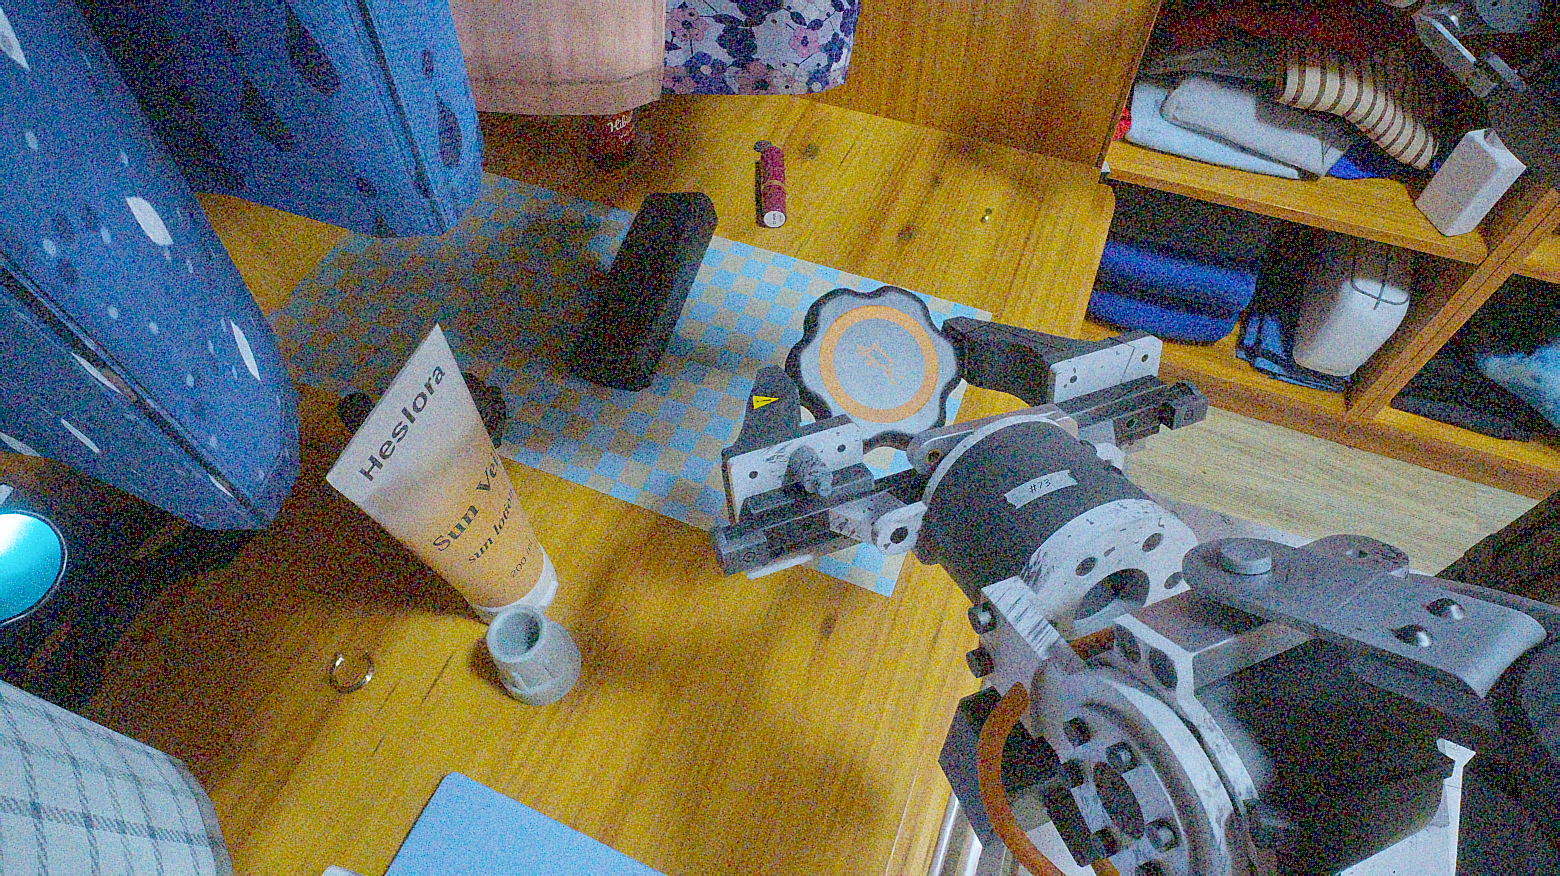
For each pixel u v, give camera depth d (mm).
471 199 114
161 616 510
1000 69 682
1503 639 143
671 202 644
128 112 88
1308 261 1613
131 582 473
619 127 691
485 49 142
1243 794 158
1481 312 1406
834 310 335
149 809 148
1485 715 132
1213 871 161
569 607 508
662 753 461
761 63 252
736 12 242
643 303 584
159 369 83
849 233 678
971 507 240
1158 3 599
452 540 409
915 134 744
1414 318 1286
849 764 456
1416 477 1466
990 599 214
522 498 550
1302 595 164
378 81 90
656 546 529
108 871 130
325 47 87
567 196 707
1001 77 687
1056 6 628
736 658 489
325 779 457
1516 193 1110
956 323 348
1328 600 161
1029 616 208
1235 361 1486
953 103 722
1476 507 1432
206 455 93
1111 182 1356
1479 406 1388
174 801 158
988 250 665
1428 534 1406
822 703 474
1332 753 164
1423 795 169
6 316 70
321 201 110
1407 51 1328
